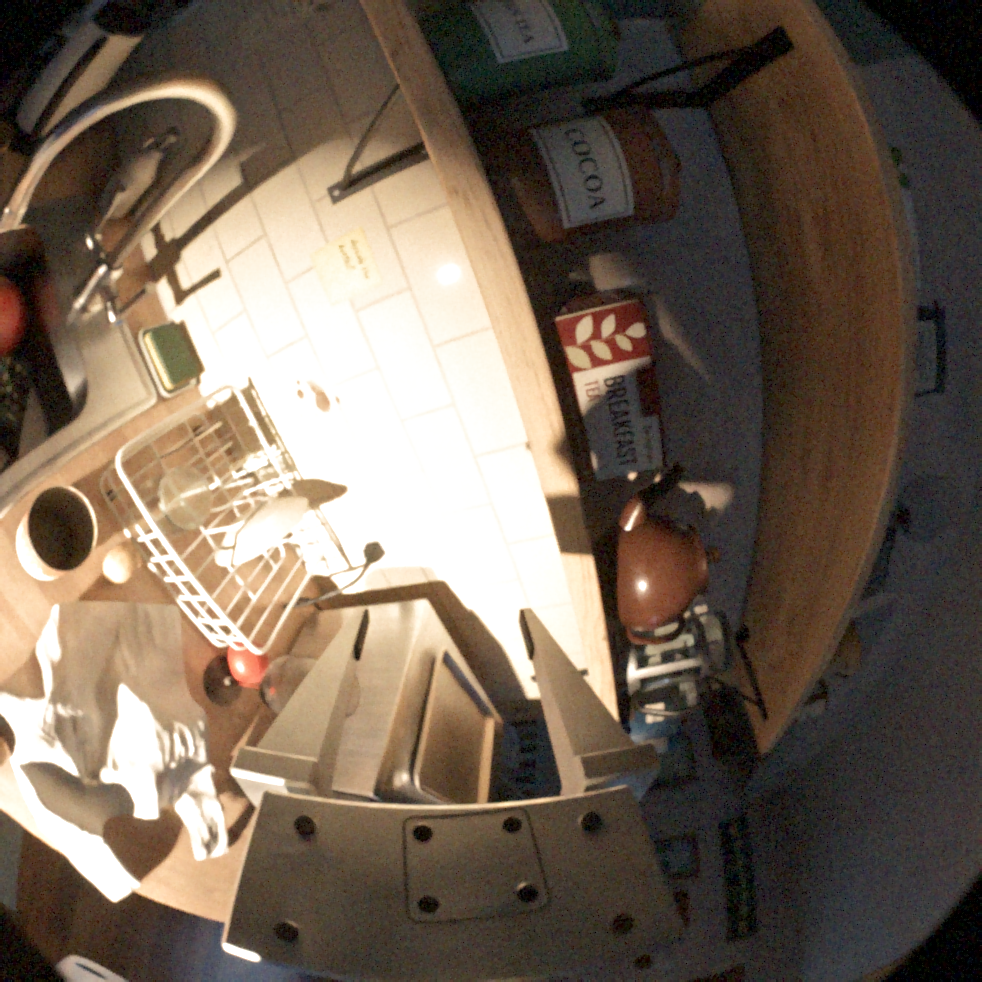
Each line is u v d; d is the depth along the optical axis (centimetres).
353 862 6.4
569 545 26.9
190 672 38.0
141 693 28.5
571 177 17.9
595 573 28.2
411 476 52.8
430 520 56.6
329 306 41.1
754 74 12.4
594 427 26.9
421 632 51.7
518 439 47.9
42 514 22.9
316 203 34.0
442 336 42.0
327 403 48.1
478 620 67.6
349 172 28.4
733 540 53.0
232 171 30.9
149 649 33.0
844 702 82.9
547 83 16.7
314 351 44.4
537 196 19.1
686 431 45.1
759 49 8.8
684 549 35.7
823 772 102.9
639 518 38.1
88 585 27.5
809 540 34.8
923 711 47.8
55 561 23.7
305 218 35.0
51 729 15.6
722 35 11.1
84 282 25.2
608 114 15.8
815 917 52.1
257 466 50.4
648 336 22.5
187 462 45.1
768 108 14.3
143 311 37.7
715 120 22.5
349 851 6.7
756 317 35.5
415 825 7.7
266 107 26.0
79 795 16.1
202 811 29.5
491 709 66.3
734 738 189.1
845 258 16.8
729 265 33.0
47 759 14.0
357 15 18.5
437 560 60.7
